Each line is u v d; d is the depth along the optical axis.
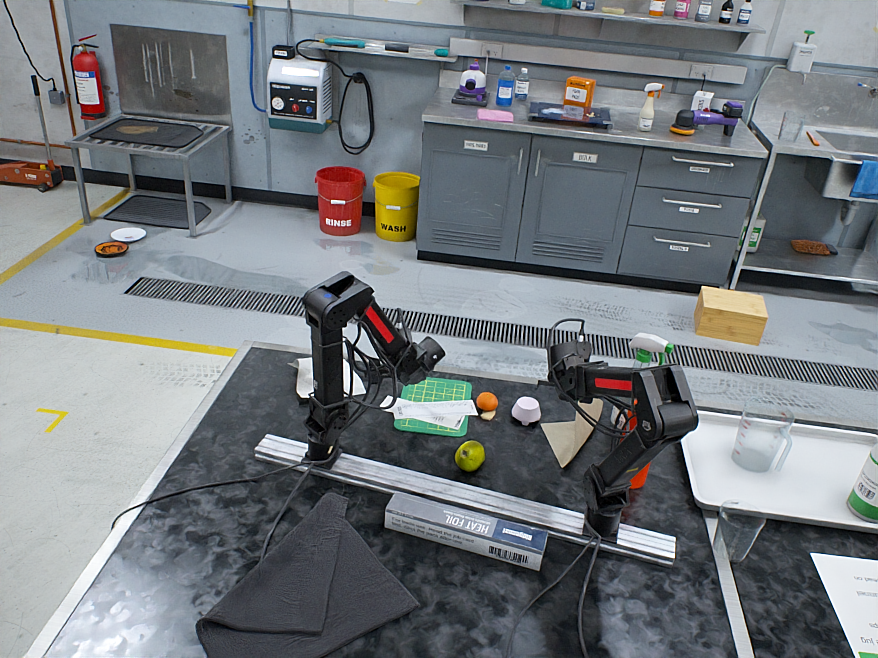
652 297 4.380
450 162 4.179
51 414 3.058
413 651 1.298
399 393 1.951
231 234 4.691
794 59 4.216
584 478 1.496
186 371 3.389
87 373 3.319
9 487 2.691
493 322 3.981
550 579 1.458
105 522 2.584
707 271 4.316
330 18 4.501
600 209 4.209
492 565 1.477
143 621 1.309
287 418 1.826
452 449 1.773
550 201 4.221
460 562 1.478
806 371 3.803
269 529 1.514
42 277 4.035
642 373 1.276
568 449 1.804
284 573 1.410
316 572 1.417
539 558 1.457
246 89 4.781
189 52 4.705
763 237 4.851
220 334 3.678
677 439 1.304
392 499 1.538
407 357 1.647
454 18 4.418
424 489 1.612
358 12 4.467
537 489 1.676
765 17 4.213
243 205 5.109
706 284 4.368
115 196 5.076
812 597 1.469
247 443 1.736
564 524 1.551
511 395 1.981
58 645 1.257
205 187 5.160
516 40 4.434
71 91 4.935
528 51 4.417
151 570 1.405
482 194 4.250
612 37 4.364
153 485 1.596
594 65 4.411
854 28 4.186
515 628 1.350
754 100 4.409
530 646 1.325
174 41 4.682
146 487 1.589
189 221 4.561
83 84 4.725
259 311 3.895
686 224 4.191
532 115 4.045
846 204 4.463
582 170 4.110
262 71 4.711
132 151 4.354
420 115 4.728
